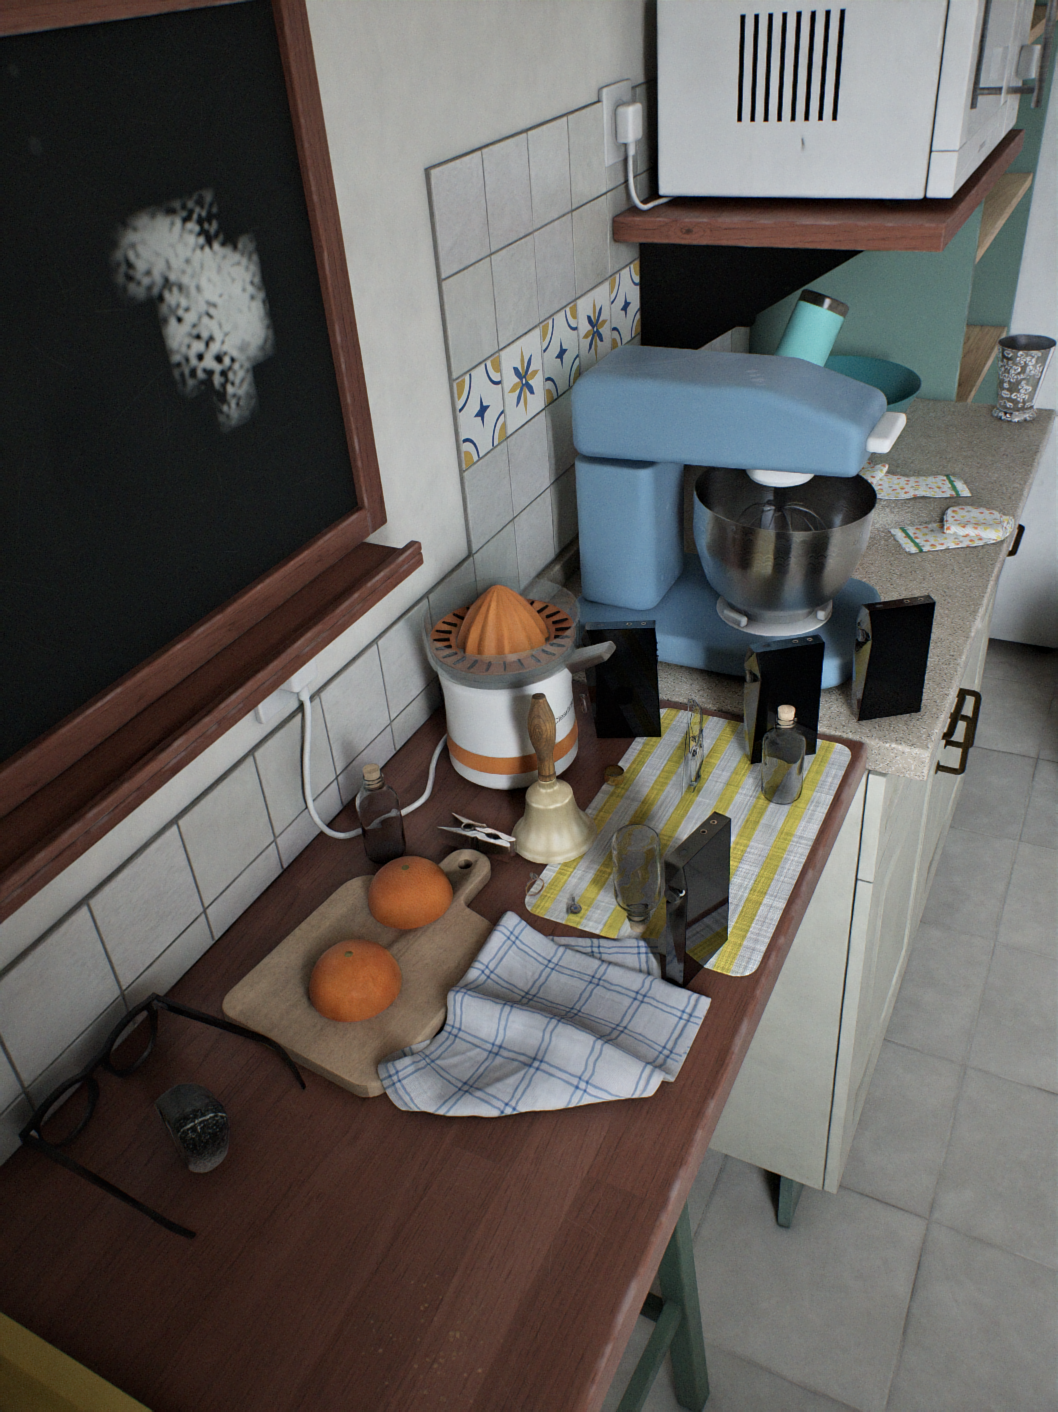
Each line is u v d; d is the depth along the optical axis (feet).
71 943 2.861
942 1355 5.129
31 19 2.231
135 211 2.574
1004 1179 5.783
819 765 3.842
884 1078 6.308
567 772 3.920
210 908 3.321
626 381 4.021
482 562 4.374
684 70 4.545
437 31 3.506
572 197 4.440
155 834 3.081
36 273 2.381
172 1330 2.452
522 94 4.012
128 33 2.472
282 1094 2.919
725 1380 5.103
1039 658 9.542
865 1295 5.361
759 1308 5.345
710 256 4.960
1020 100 7.480
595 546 4.423
